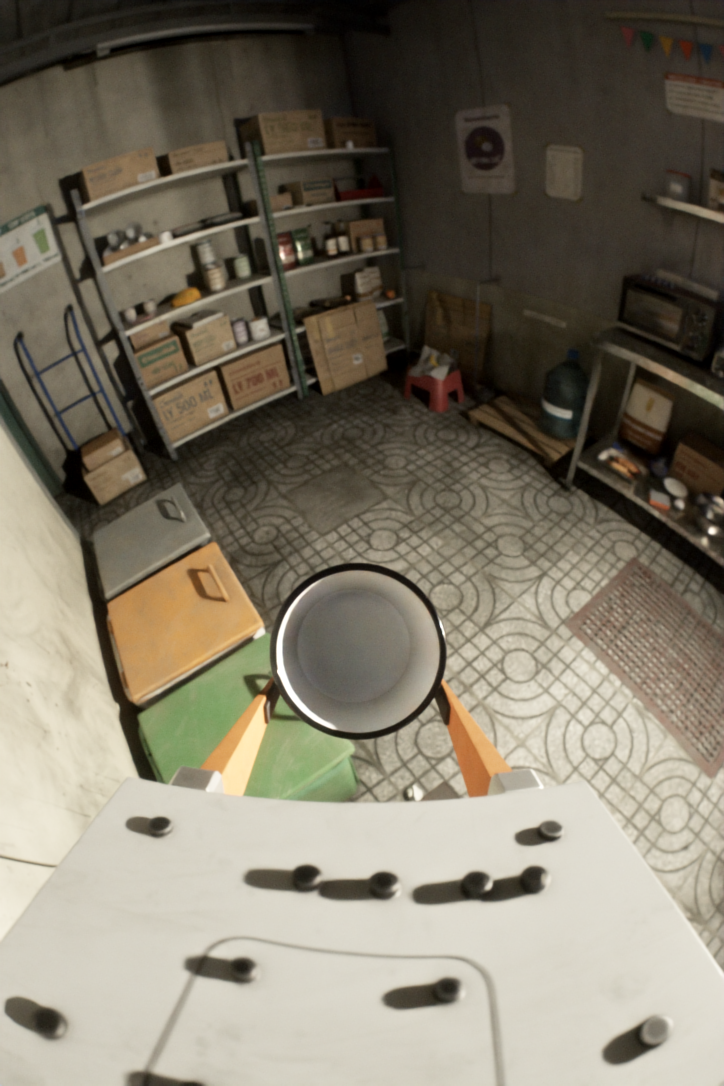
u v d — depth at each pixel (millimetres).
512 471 2008
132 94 1146
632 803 909
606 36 524
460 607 1516
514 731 1166
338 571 185
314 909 55
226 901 55
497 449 2148
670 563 1479
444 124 1536
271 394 2669
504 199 1653
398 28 1108
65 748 506
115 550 1118
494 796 86
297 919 52
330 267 2701
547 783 1028
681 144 726
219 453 2473
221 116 1536
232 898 56
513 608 1477
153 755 693
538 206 1529
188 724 736
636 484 1529
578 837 66
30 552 771
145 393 2119
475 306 2329
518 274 1926
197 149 1424
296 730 712
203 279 2253
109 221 1654
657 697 1114
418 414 2478
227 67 1281
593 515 1734
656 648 1236
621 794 940
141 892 52
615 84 716
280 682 174
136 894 51
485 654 1370
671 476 1555
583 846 63
